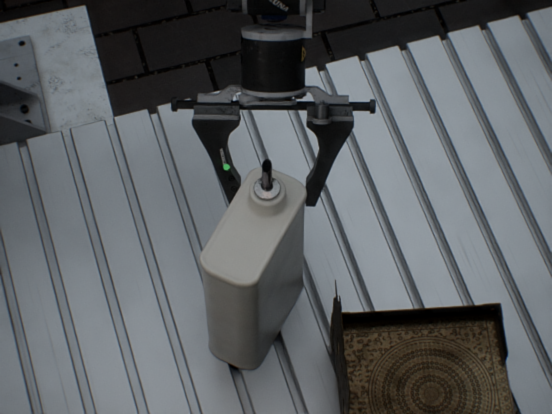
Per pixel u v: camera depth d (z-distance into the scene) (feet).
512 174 4.728
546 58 5.008
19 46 5.954
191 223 4.673
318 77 4.943
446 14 8.043
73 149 4.834
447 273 4.521
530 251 4.562
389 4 8.085
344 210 4.650
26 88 5.836
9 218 4.642
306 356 4.367
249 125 4.883
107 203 4.671
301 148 4.783
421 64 4.971
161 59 7.884
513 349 4.375
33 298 4.482
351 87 4.919
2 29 6.045
